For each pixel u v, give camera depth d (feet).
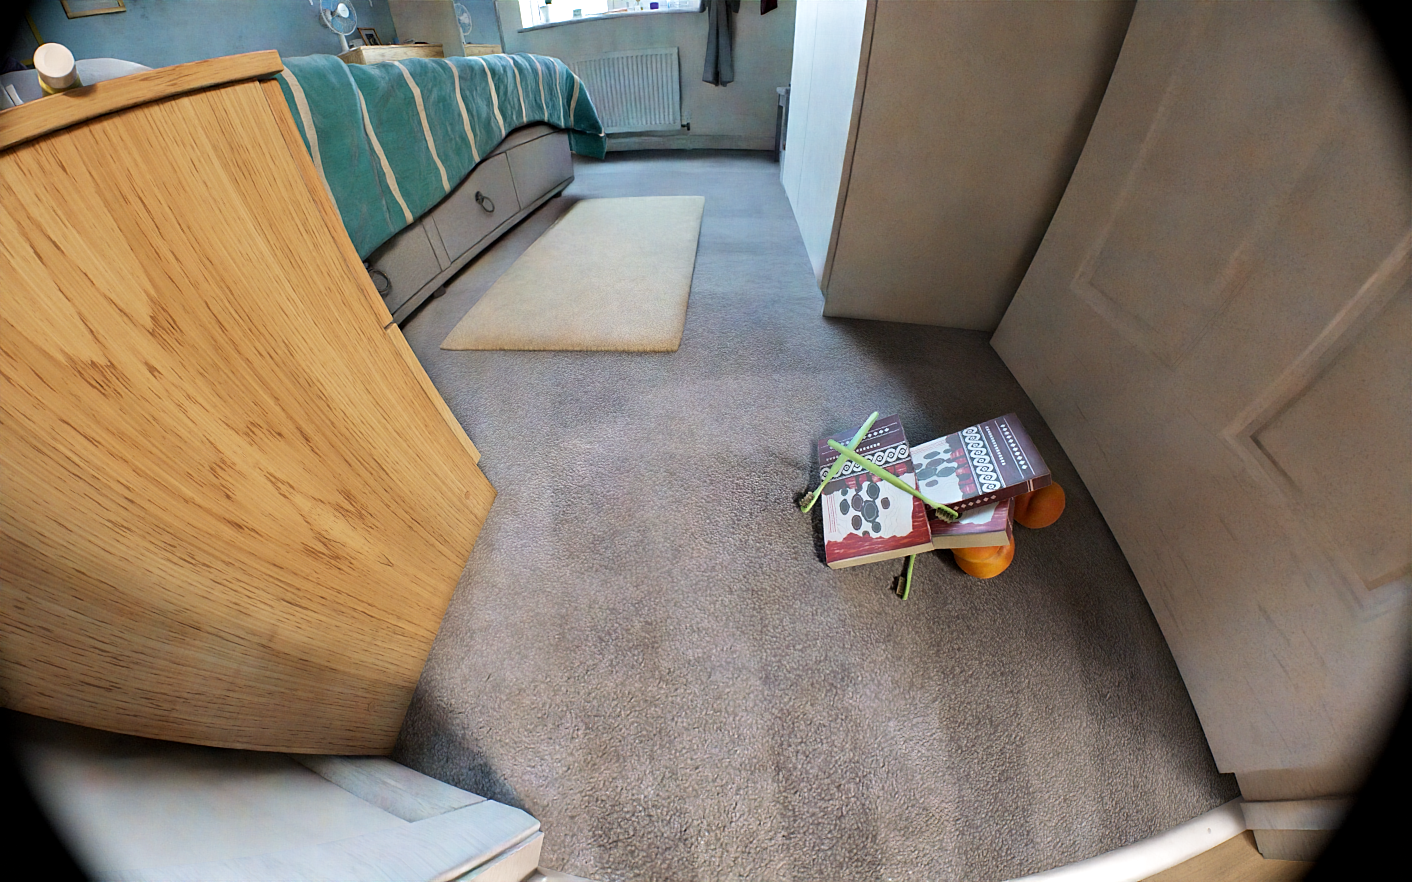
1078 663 1.040
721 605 1.364
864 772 0.923
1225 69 0.669
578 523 1.621
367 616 0.928
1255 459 0.769
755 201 4.889
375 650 0.938
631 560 1.501
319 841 0.389
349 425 0.910
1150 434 1.228
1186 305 1.047
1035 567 1.352
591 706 1.102
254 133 0.526
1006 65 1.433
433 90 2.300
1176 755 0.701
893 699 1.077
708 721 1.072
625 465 1.848
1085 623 1.141
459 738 0.985
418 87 2.143
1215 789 0.565
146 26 1.958
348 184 1.775
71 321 0.268
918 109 1.705
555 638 1.266
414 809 0.647
